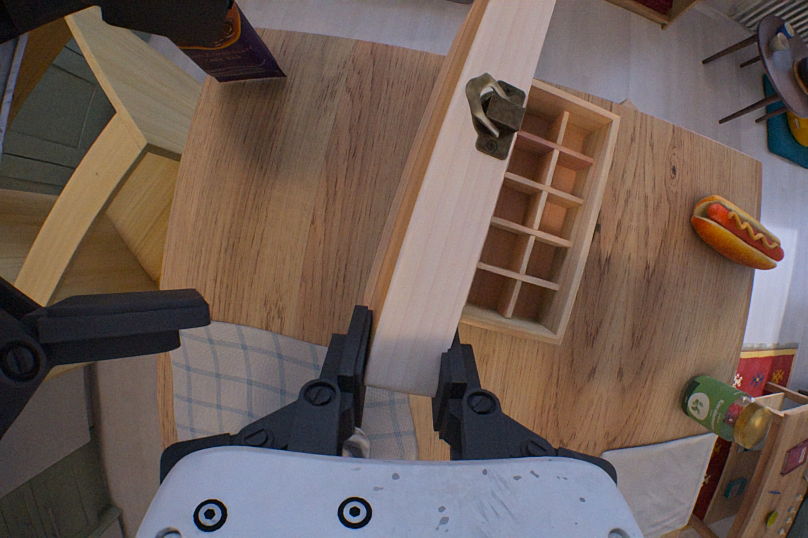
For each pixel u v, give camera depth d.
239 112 0.273
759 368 1.444
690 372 0.342
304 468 0.051
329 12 1.156
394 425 0.284
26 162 0.557
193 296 0.068
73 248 0.299
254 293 0.270
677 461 0.332
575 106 0.270
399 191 0.205
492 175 0.116
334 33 1.157
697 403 0.305
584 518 0.051
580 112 0.277
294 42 0.284
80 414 0.761
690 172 0.351
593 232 0.267
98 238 0.698
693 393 0.318
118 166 0.319
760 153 1.497
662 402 0.334
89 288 0.566
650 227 0.337
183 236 0.259
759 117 1.512
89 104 0.772
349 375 0.090
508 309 0.266
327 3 1.155
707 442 0.341
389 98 0.298
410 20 1.209
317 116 0.286
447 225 0.111
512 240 0.306
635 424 0.327
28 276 0.276
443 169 0.110
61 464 0.617
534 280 0.271
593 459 0.086
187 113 0.562
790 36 1.009
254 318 0.269
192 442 0.062
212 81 0.268
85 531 0.620
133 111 0.341
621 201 0.332
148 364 0.969
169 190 0.843
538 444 0.085
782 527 0.988
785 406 1.498
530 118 0.315
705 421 0.289
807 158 1.513
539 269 0.310
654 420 0.332
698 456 0.339
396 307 0.105
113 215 0.797
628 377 0.327
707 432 0.346
